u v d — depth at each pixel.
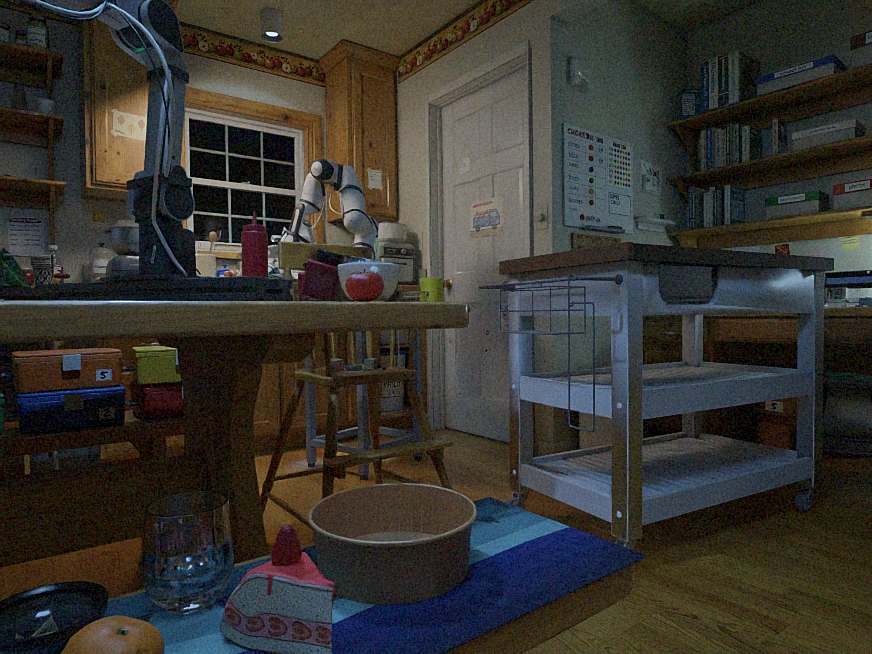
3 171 2.710
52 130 2.672
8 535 0.871
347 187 2.632
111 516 0.958
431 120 3.429
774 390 1.832
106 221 2.981
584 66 2.736
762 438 2.775
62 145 2.855
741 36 3.107
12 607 0.467
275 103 3.532
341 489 2.312
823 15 2.782
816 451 1.955
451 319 0.865
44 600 0.485
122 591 1.461
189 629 0.490
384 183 3.652
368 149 3.576
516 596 0.542
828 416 2.819
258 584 0.455
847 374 2.272
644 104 3.114
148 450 1.530
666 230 3.266
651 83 3.154
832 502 2.064
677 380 1.894
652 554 1.650
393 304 0.802
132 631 0.410
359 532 0.677
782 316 2.517
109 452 2.459
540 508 2.057
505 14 2.875
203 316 0.644
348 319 0.757
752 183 3.069
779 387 1.845
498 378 3.125
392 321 0.800
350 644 0.466
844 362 2.733
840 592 1.403
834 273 2.733
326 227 3.759
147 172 0.904
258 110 3.452
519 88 2.926
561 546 0.657
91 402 1.406
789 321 2.477
